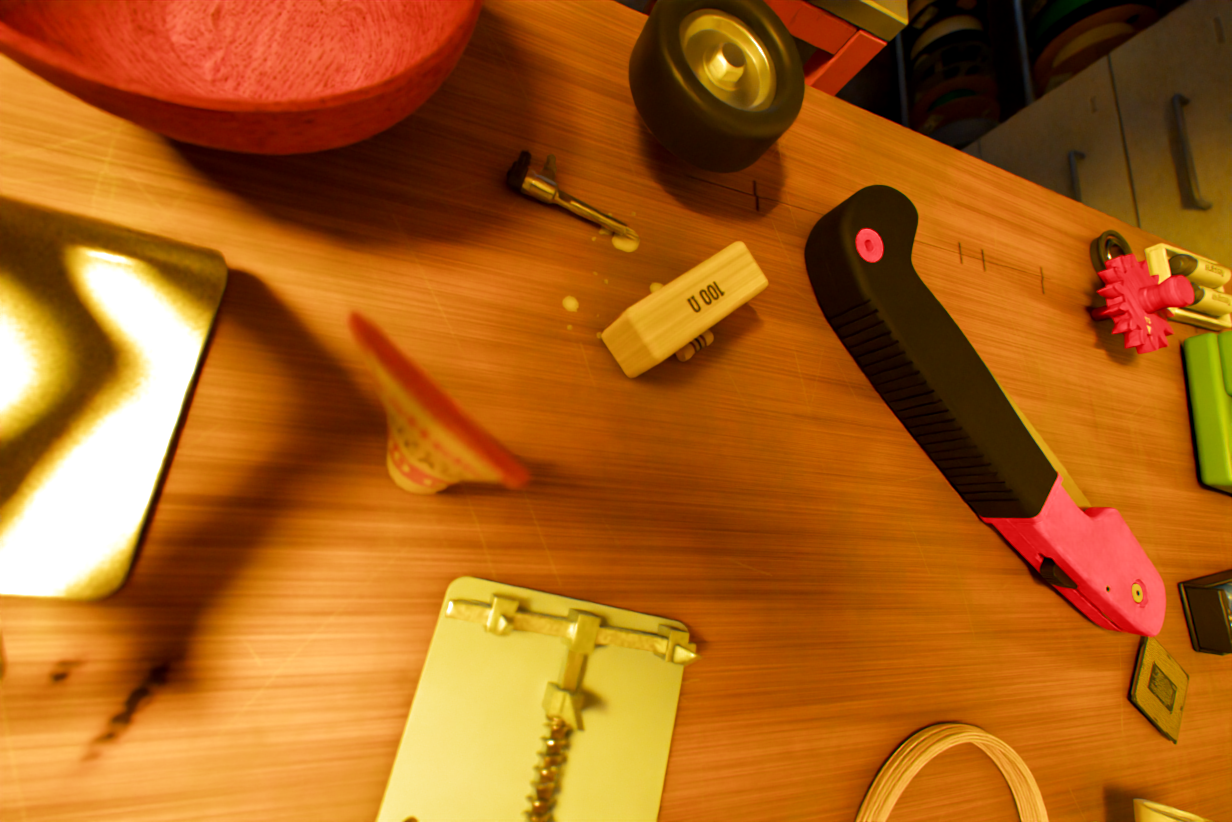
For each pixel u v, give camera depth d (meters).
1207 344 0.319
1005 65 1.553
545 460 0.168
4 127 0.132
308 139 0.119
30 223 0.127
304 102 0.108
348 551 0.143
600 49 0.206
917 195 0.264
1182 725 0.266
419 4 0.155
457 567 0.153
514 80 0.189
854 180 0.248
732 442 0.196
